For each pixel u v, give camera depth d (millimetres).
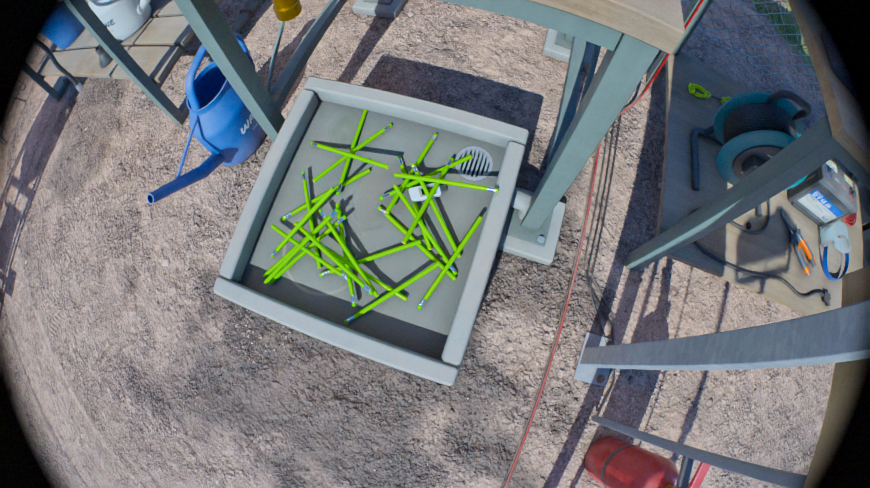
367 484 821
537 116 1030
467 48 1089
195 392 871
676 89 863
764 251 757
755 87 1076
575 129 505
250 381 880
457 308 678
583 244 945
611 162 996
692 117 843
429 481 822
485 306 916
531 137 1015
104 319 916
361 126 799
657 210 963
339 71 1079
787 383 826
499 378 877
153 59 875
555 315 907
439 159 785
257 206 726
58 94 1137
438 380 648
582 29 339
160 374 881
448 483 820
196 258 956
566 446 833
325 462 834
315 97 796
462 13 1127
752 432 801
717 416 824
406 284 707
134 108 1094
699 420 826
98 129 1087
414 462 834
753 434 799
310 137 804
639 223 955
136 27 900
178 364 888
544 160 998
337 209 724
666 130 843
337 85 783
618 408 849
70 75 709
